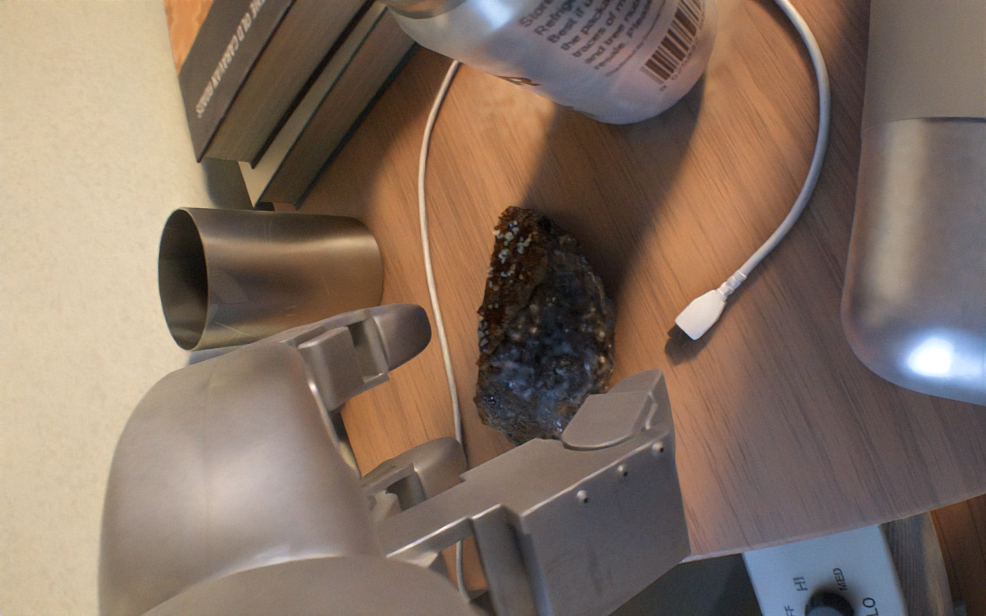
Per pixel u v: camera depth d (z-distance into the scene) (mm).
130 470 68
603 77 149
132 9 402
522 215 228
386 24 258
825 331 168
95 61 359
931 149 74
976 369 72
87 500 251
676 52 155
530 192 240
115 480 67
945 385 77
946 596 588
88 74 351
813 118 164
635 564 87
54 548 231
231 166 411
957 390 77
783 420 178
